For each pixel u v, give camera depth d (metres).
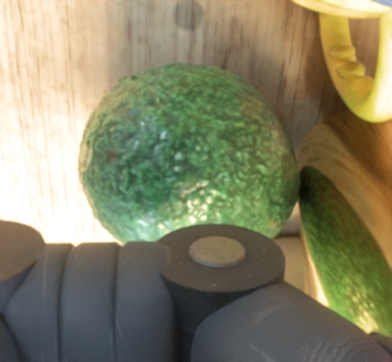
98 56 0.198
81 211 0.239
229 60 0.197
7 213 0.240
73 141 0.219
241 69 0.199
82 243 0.070
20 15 0.190
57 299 0.060
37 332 0.058
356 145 0.168
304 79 0.201
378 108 0.110
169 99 0.128
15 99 0.209
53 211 0.239
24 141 0.219
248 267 0.064
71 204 0.237
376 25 0.189
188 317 0.061
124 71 0.201
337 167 0.163
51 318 0.059
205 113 0.128
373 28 0.189
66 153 0.222
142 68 0.200
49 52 0.198
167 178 0.123
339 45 0.150
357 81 0.130
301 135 0.214
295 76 0.200
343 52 0.147
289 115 0.209
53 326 0.059
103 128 0.130
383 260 0.111
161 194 0.124
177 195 0.125
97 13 0.189
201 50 0.196
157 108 0.126
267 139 0.137
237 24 0.190
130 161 0.124
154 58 0.198
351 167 0.156
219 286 0.059
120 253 0.066
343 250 0.127
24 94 0.207
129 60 0.199
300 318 0.054
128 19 0.190
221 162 0.125
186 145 0.123
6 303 0.059
